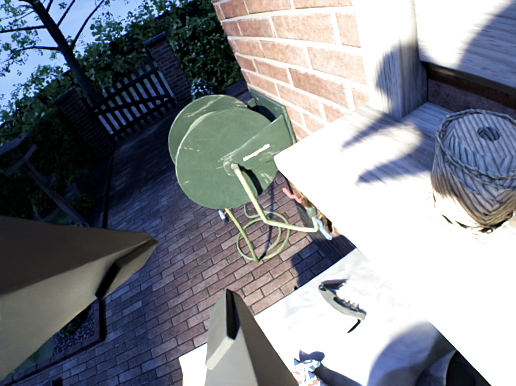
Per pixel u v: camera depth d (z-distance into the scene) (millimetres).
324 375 371
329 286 481
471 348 107
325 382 348
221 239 1849
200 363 426
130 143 4027
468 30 171
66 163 3582
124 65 11763
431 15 195
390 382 326
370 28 237
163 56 3678
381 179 225
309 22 414
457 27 179
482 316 116
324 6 355
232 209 2044
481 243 148
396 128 268
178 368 1216
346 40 362
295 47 509
